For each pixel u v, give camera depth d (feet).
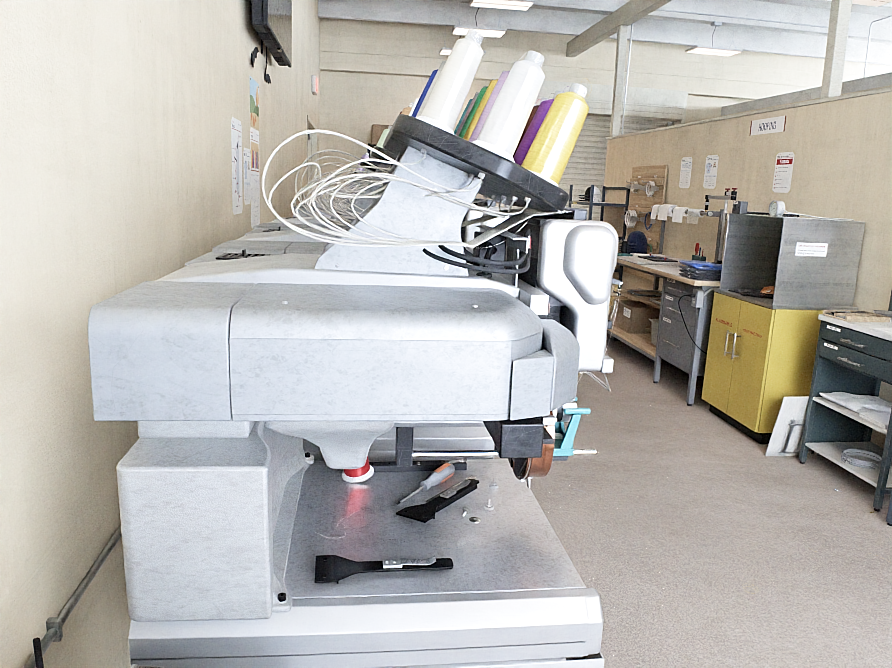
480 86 33.012
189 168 7.492
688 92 33.737
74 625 4.451
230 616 3.130
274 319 2.726
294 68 19.373
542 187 3.141
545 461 3.994
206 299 2.897
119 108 5.221
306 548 3.812
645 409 15.663
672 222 21.441
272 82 14.527
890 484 10.802
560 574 3.654
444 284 3.558
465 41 3.099
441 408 2.870
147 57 5.881
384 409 2.839
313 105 27.836
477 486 4.715
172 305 2.729
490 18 30.236
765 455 13.012
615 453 12.907
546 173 3.232
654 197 22.492
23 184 3.715
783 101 29.515
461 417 2.889
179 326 2.669
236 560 3.075
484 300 3.166
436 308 2.903
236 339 2.702
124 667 5.440
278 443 4.485
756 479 11.914
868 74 34.778
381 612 3.312
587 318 3.737
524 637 3.376
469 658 3.362
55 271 4.153
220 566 3.071
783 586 8.567
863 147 13.161
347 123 32.610
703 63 33.522
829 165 14.160
